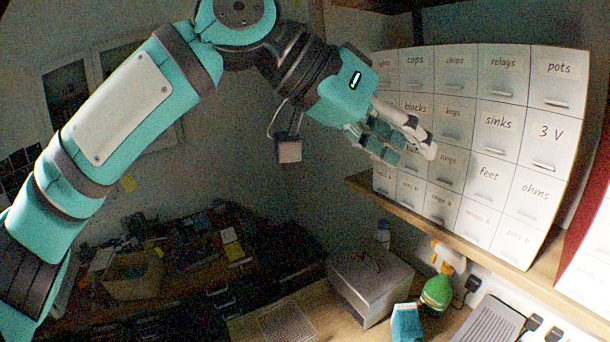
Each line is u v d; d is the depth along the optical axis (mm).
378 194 457
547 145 164
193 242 1034
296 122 197
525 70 162
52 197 93
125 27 768
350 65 169
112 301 638
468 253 284
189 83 134
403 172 381
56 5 471
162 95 126
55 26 519
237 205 1466
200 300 843
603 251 110
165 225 1188
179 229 928
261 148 1430
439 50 248
